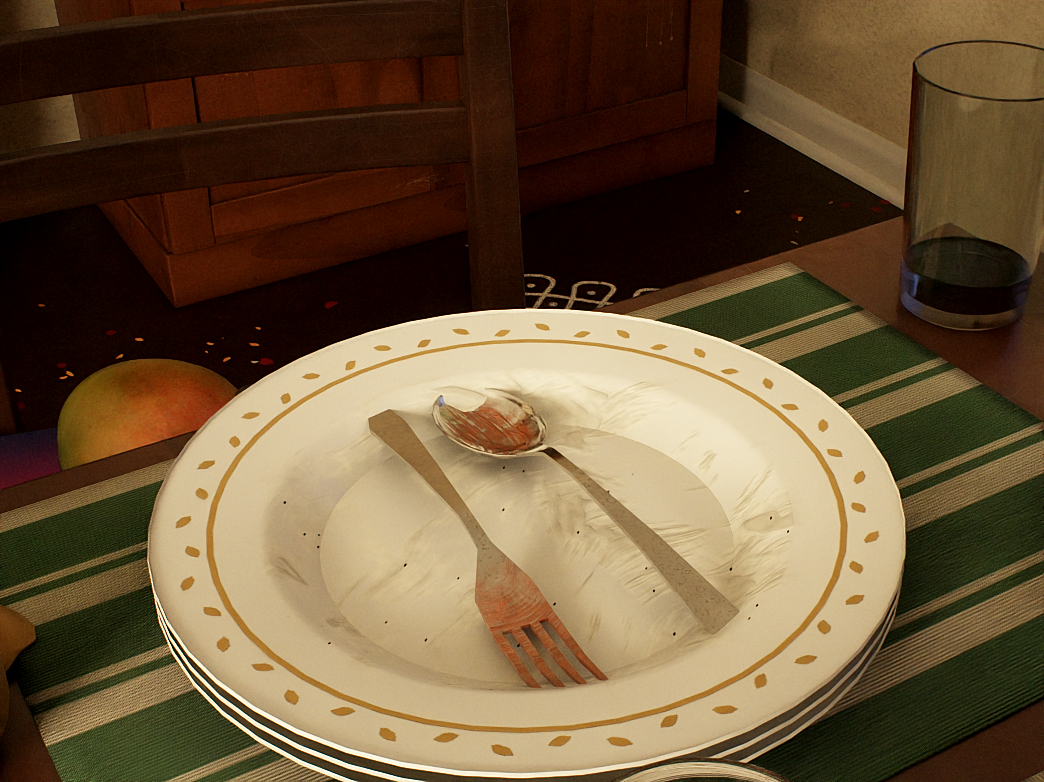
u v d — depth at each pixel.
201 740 0.508
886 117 2.537
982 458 0.634
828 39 2.611
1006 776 0.491
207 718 0.517
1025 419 0.657
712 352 0.639
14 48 1.082
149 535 0.540
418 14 1.143
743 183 2.619
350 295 2.317
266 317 2.266
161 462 0.645
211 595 0.516
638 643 0.517
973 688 0.522
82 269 2.403
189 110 2.140
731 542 0.562
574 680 0.492
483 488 0.592
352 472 0.599
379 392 0.624
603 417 0.626
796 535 0.542
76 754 0.504
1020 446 0.641
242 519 0.554
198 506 0.558
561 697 0.476
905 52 2.453
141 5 2.036
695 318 0.734
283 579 0.531
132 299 2.319
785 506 0.557
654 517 0.575
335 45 1.146
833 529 0.541
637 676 0.484
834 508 0.551
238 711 0.476
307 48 1.143
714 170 2.665
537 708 0.472
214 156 1.163
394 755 0.451
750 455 0.587
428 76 2.304
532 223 2.508
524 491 0.590
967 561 0.579
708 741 0.453
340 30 1.141
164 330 2.240
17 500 0.625
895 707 0.515
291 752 0.471
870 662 0.499
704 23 2.513
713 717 0.463
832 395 0.676
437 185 2.404
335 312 2.275
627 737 0.457
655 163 2.616
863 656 0.490
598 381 0.632
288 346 2.195
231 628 0.502
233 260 2.299
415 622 0.528
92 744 0.508
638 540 0.536
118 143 1.139
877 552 0.527
